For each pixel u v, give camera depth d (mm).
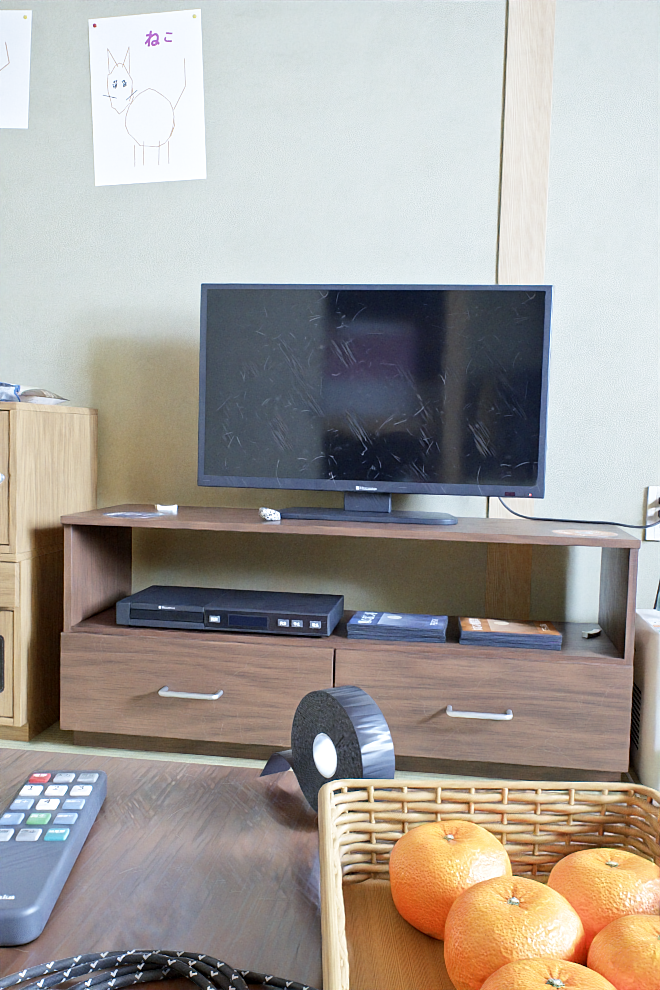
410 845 448
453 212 1990
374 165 2007
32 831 507
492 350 1802
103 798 591
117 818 575
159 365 2107
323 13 2001
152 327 2103
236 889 490
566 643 1744
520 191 1961
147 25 2056
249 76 2033
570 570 2007
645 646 1694
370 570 2069
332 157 2019
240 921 458
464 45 1963
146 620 1763
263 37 2022
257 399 1875
